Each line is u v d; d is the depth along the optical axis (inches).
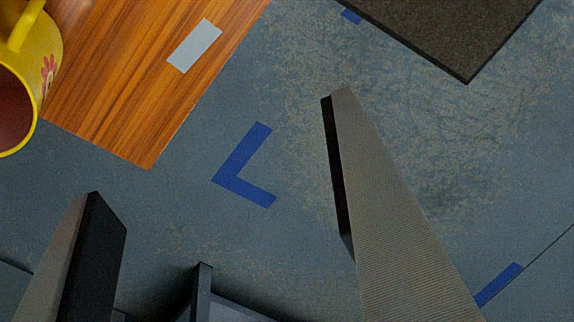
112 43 22.63
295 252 76.63
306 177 70.83
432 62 63.62
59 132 66.52
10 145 20.31
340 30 61.66
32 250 75.12
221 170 69.88
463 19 61.15
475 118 67.53
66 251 4.41
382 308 2.98
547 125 68.30
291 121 66.95
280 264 77.57
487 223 75.42
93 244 4.57
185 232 74.38
